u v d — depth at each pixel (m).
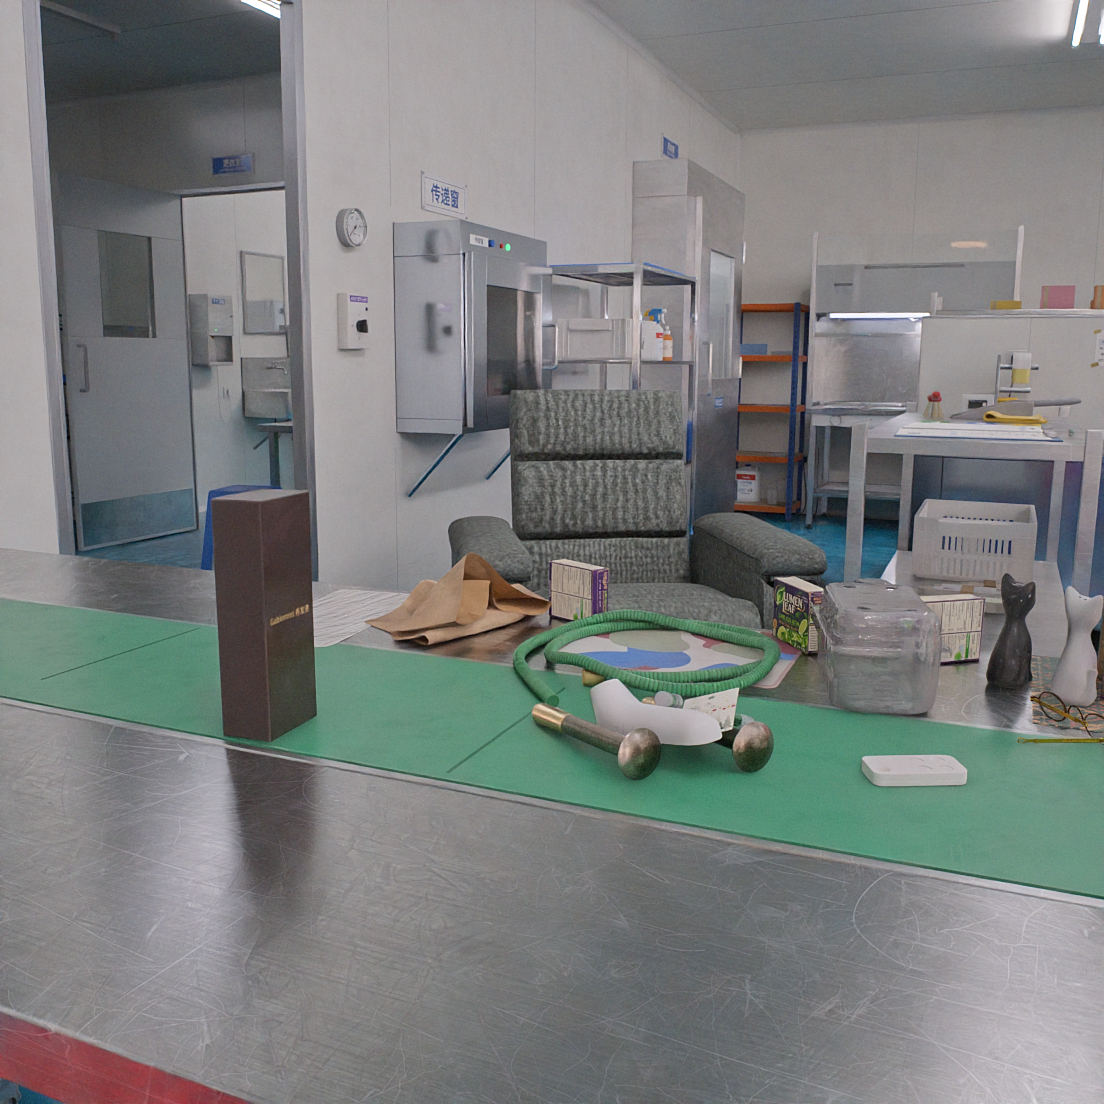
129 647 1.193
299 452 3.159
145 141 6.472
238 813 0.764
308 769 0.848
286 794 0.798
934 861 0.692
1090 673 1.003
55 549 2.322
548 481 3.116
